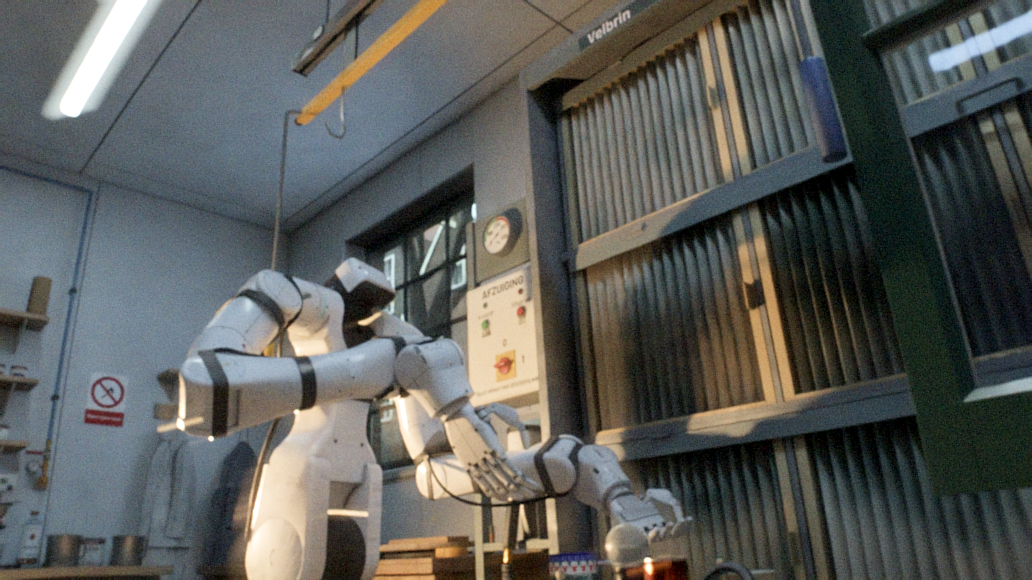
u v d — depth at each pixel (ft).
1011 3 4.157
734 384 4.988
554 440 4.629
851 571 4.197
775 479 4.609
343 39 6.575
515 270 9.931
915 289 2.339
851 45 2.691
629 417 5.625
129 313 12.800
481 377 6.629
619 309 5.857
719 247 5.403
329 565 4.006
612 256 5.949
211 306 13.957
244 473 13.176
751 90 5.487
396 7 9.360
